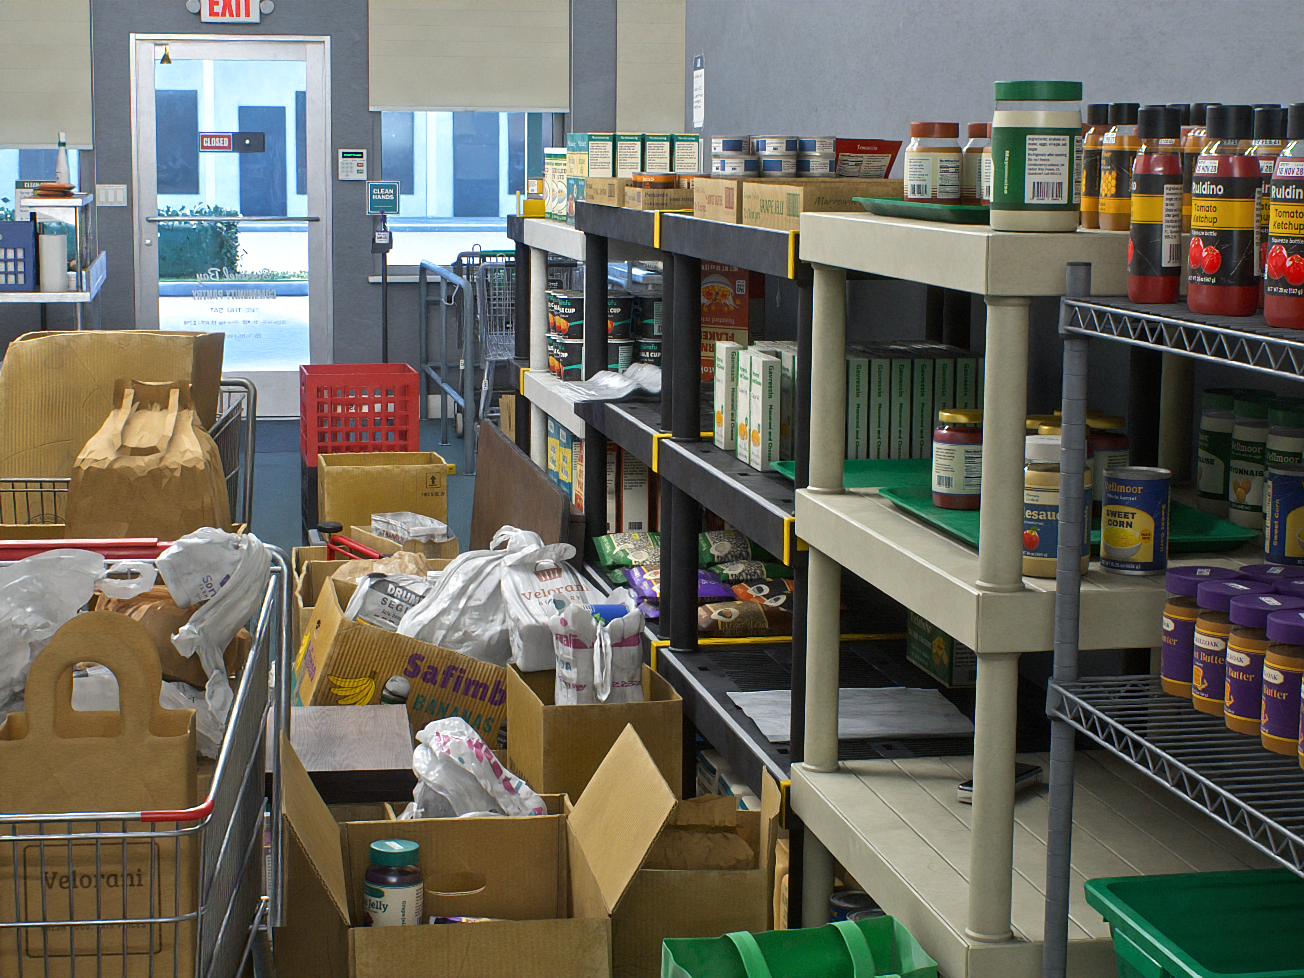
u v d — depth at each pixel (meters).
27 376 4.755
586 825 3.110
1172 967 2.245
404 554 5.737
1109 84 3.734
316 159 12.971
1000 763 2.586
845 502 3.190
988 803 2.594
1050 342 4.019
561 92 13.047
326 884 2.762
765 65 5.970
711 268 5.827
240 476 10.843
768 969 2.650
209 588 2.927
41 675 2.371
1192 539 2.782
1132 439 3.454
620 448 5.491
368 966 2.756
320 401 7.371
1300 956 2.509
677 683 4.157
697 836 3.234
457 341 12.228
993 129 2.563
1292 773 3.152
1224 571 2.433
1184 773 2.168
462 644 4.414
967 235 2.551
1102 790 3.237
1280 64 3.143
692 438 4.228
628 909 3.212
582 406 5.119
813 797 3.245
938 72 4.590
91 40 12.568
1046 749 3.620
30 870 2.385
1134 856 2.935
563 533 5.092
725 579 4.964
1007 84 2.536
